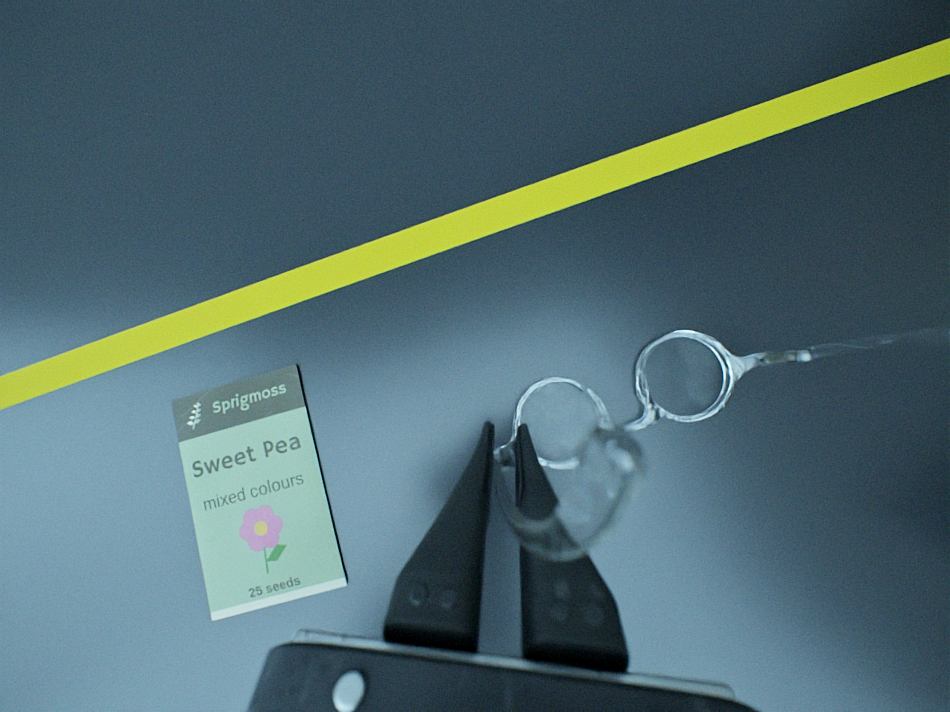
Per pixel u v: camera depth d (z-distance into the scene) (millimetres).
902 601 164
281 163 205
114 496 191
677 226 187
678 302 184
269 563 180
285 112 208
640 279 186
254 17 216
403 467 184
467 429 184
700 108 193
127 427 195
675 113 194
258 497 183
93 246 207
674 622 169
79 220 209
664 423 178
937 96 186
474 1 208
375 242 196
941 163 182
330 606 179
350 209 199
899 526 167
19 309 206
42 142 216
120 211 208
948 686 159
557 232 191
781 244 183
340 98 207
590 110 197
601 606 83
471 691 68
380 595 178
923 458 169
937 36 189
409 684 69
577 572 90
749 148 189
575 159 194
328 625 178
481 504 111
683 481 175
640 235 188
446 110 202
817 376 176
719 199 188
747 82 193
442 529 101
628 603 171
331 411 189
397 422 186
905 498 168
